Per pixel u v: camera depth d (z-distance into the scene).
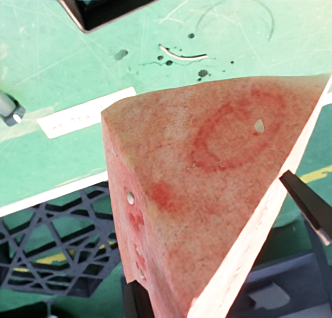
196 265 0.171
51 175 0.475
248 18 0.375
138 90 0.413
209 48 0.391
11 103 0.392
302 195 0.173
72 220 1.951
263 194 0.183
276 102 0.211
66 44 0.370
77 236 1.777
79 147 0.452
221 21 0.374
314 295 2.324
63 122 0.426
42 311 2.489
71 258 1.880
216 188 0.189
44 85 0.396
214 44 0.389
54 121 0.424
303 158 1.860
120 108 0.230
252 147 0.198
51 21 0.354
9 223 1.916
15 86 0.392
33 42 0.365
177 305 0.169
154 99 0.227
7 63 0.375
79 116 0.424
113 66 0.392
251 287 2.158
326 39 0.398
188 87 0.227
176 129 0.212
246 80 0.222
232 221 0.179
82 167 0.472
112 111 0.231
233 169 0.193
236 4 0.364
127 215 0.218
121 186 0.222
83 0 0.336
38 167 0.464
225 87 0.222
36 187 0.484
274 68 0.414
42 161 0.459
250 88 0.219
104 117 0.231
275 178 0.187
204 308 0.183
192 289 0.166
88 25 0.336
